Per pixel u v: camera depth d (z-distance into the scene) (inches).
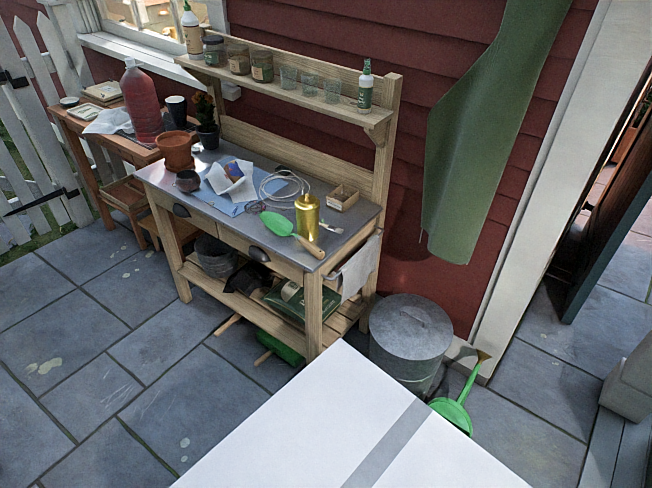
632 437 67.20
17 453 64.12
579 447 65.78
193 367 74.93
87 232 102.24
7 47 78.66
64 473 62.03
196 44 62.44
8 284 89.35
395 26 49.99
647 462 64.49
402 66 52.02
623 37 37.80
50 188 94.07
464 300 65.60
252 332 80.72
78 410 69.00
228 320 83.04
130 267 93.50
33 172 90.11
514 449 65.25
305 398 44.86
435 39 47.99
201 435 66.06
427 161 53.65
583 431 67.64
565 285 91.32
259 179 65.37
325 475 39.25
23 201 90.86
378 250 61.54
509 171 50.78
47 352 77.09
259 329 81.27
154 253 97.00
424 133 54.58
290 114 67.12
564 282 91.98
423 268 67.53
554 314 85.26
